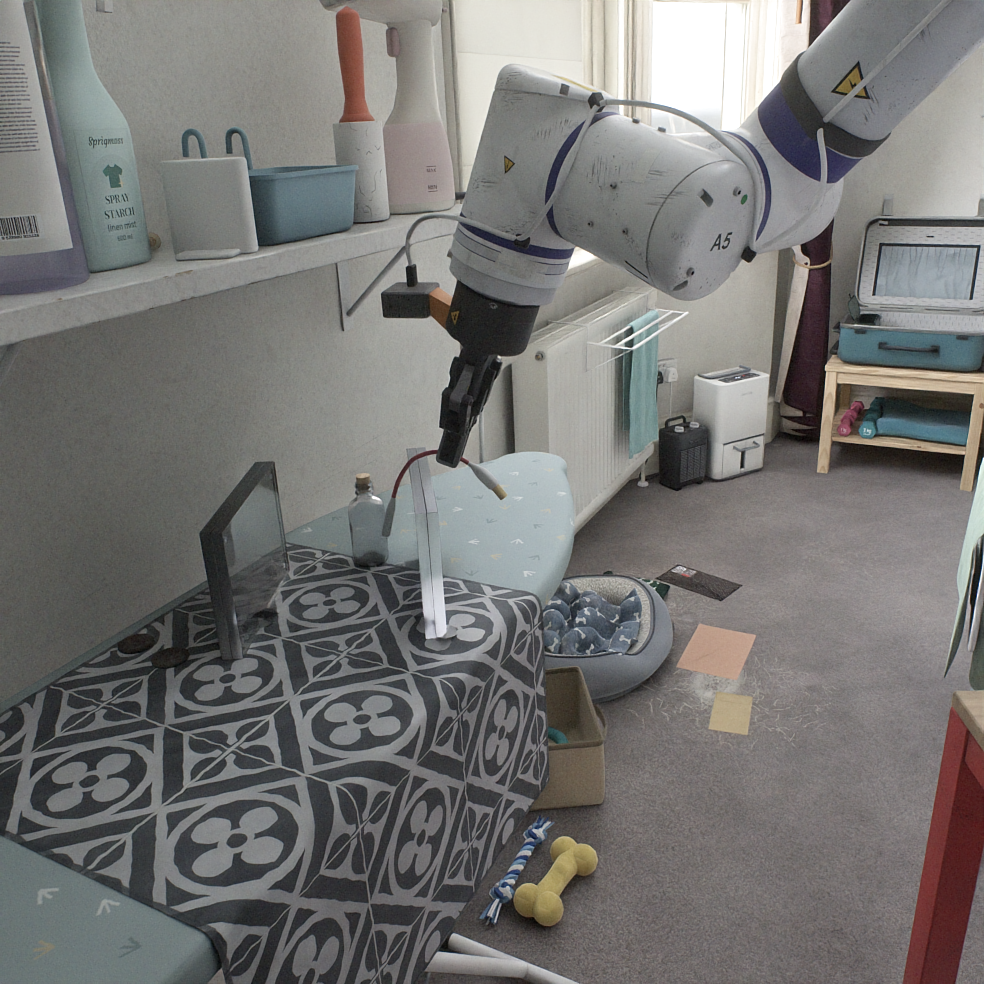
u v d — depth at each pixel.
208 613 0.922
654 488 3.443
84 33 0.691
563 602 2.395
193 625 0.901
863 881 1.659
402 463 1.374
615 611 2.411
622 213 0.636
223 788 0.675
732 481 3.473
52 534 0.853
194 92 0.929
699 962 1.517
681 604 2.625
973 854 0.833
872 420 3.512
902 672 2.262
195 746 0.723
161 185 0.909
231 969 0.567
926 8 0.584
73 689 0.805
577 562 2.901
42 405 0.825
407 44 1.027
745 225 0.652
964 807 0.814
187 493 0.997
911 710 2.120
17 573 0.826
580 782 1.841
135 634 0.884
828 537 2.987
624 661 2.175
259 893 0.587
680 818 1.830
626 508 3.280
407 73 1.038
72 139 0.681
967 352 3.138
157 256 0.802
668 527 3.115
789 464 3.611
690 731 2.086
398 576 0.979
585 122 0.659
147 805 0.661
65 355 0.839
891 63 0.612
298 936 0.626
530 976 1.481
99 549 0.903
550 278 0.752
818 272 3.451
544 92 0.674
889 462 3.583
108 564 0.915
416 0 0.997
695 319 3.479
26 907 0.578
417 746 0.741
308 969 0.642
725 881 1.675
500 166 0.707
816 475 3.491
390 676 0.803
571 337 2.539
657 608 2.397
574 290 2.865
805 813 1.827
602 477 2.919
